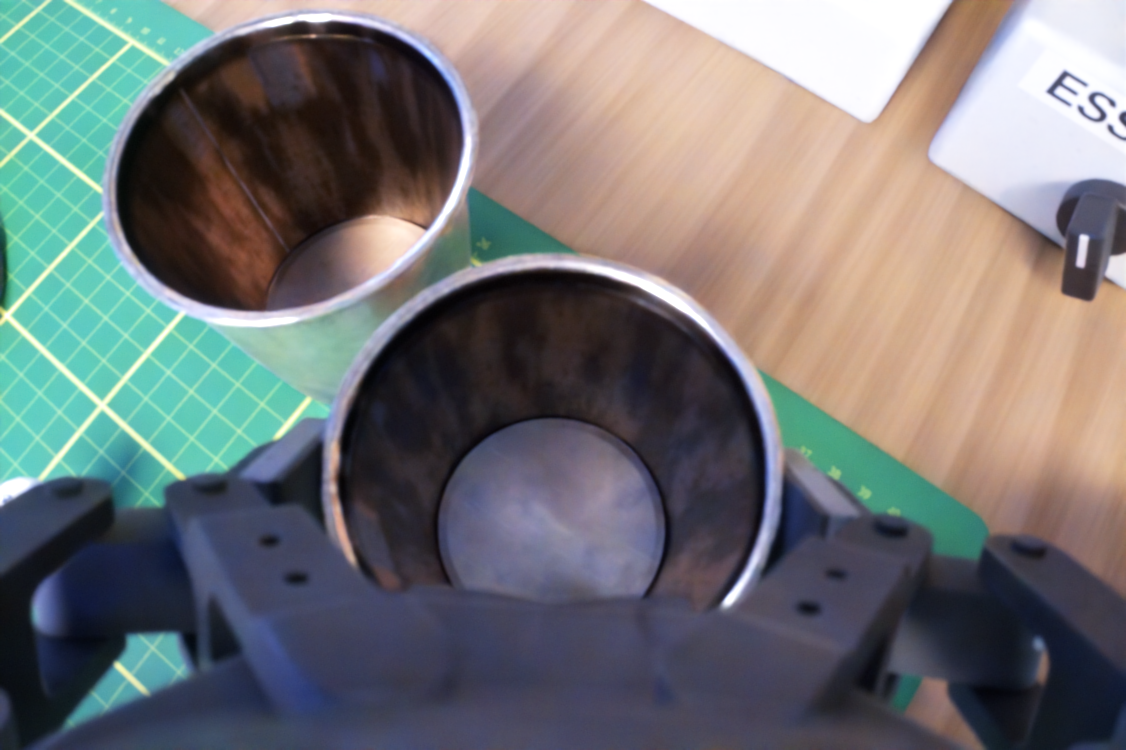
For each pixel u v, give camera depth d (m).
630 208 0.240
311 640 0.055
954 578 0.100
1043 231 0.239
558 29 0.265
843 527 0.104
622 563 0.200
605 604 0.084
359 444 0.138
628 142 0.249
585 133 0.250
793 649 0.059
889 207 0.244
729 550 0.139
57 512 0.087
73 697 0.085
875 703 0.066
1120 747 0.062
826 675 0.055
